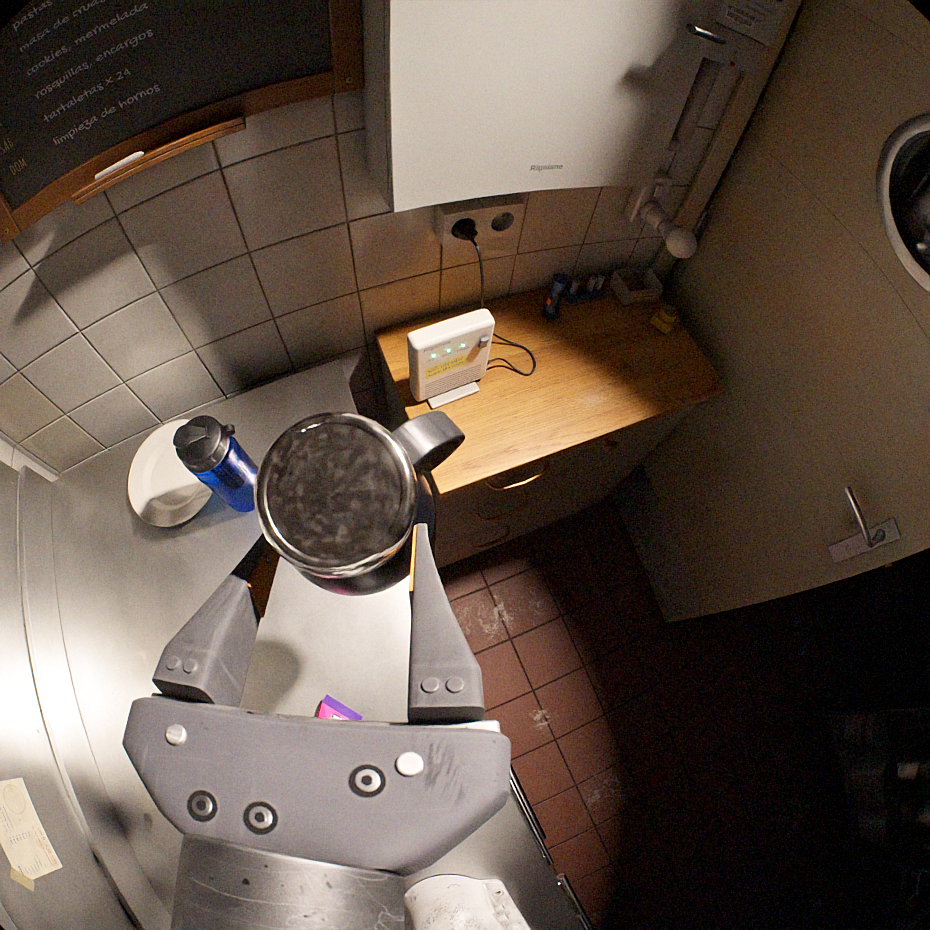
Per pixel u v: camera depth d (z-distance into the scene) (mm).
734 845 1165
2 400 455
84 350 505
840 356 607
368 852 65
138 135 283
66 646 532
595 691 1424
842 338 589
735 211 713
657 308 900
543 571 1575
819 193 502
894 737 889
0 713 311
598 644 1487
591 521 1659
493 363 800
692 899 1067
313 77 329
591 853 1178
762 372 821
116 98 230
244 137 375
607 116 407
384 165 414
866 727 1081
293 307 672
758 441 893
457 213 585
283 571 634
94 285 428
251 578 135
